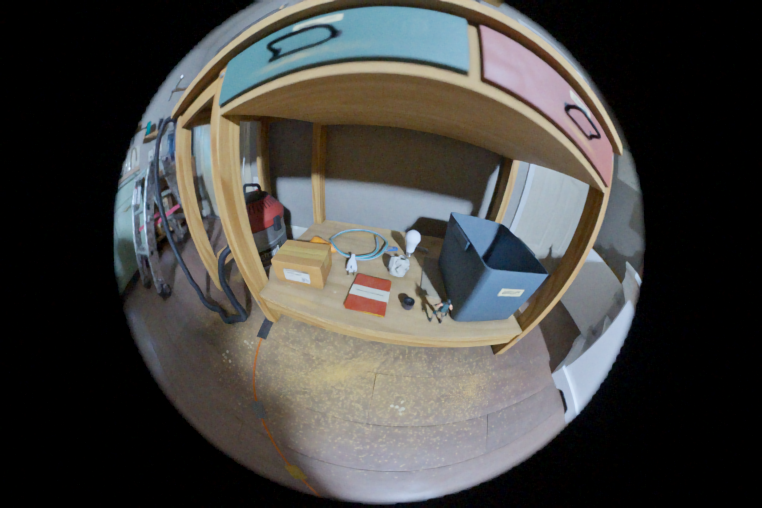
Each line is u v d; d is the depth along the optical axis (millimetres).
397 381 389
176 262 521
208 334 325
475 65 95
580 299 366
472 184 709
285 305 403
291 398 276
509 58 61
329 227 823
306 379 351
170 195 578
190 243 734
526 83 76
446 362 445
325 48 98
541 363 315
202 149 788
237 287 588
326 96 220
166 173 280
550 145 146
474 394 311
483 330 378
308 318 424
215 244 811
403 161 716
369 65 121
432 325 405
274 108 240
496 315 385
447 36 71
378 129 654
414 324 407
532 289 312
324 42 92
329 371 394
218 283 511
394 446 176
